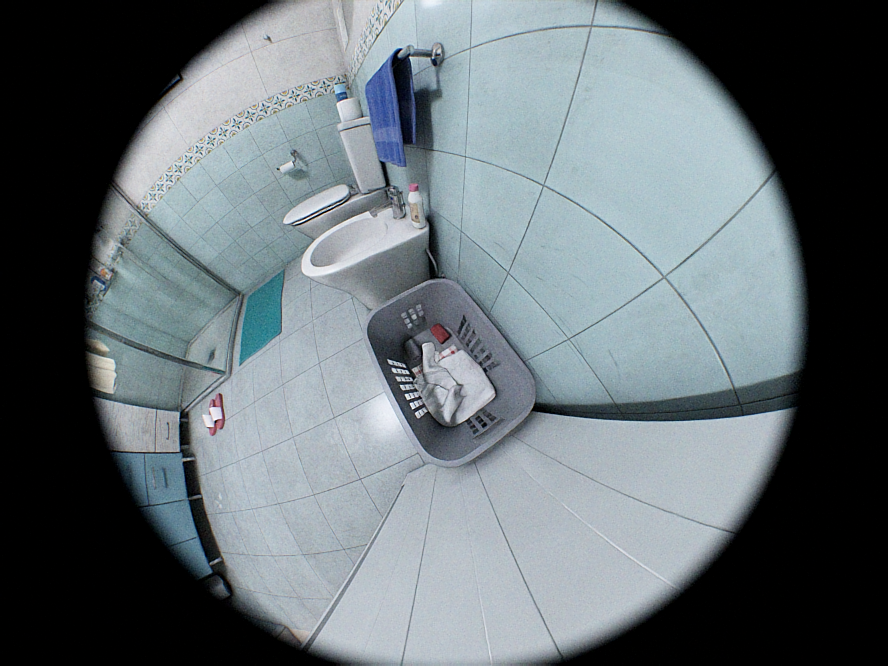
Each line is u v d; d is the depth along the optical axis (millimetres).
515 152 169
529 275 294
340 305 848
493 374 581
